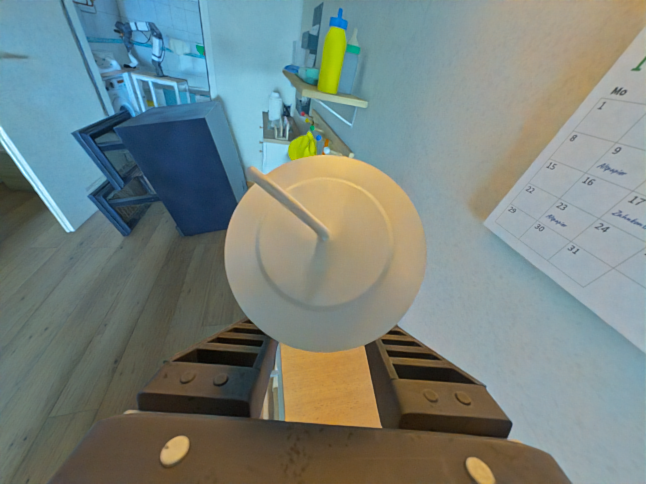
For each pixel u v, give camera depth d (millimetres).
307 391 399
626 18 205
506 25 305
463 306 371
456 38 383
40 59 1371
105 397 973
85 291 1319
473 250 353
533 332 276
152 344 1167
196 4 3222
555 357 255
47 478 780
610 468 214
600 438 221
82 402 947
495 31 320
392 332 112
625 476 206
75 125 1632
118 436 54
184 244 1752
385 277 54
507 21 304
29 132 1318
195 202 1624
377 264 53
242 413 68
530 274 279
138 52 3435
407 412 67
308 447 54
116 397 979
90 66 1760
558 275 245
